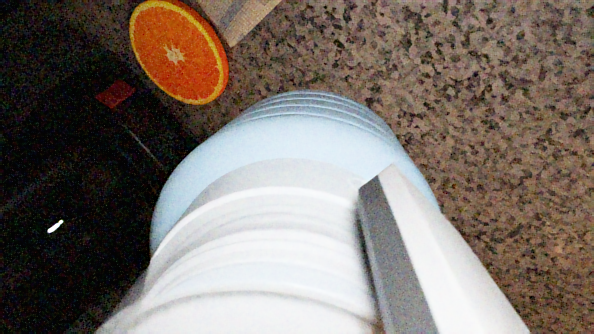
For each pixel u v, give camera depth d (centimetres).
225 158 10.5
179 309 5.6
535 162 22.3
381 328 5.5
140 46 30.4
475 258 7.3
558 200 23.0
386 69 23.2
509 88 20.6
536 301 28.4
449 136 23.9
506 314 5.4
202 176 10.6
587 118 19.6
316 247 7.0
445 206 27.1
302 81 26.3
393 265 5.0
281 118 10.7
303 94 15.3
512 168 23.2
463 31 20.0
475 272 5.9
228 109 31.0
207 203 8.5
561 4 17.3
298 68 25.9
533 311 29.1
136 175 34.1
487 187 24.7
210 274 6.6
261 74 27.5
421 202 6.7
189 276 6.8
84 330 48.4
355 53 23.4
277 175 9.0
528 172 22.9
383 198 6.6
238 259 6.7
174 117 34.6
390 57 22.6
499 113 21.6
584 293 26.0
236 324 5.6
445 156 24.8
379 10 21.3
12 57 41.4
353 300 6.6
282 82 27.1
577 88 19.0
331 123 10.6
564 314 27.9
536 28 18.3
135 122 32.2
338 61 24.3
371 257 5.8
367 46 22.8
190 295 5.5
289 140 10.3
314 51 24.6
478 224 26.7
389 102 24.4
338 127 10.5
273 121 10.6
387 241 5.6
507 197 24.5
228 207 8.5
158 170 32.8
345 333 5.6
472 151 23.8
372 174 10.4
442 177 25.8
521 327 5.7
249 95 29.2
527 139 21.7
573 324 28.0
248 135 10.5
